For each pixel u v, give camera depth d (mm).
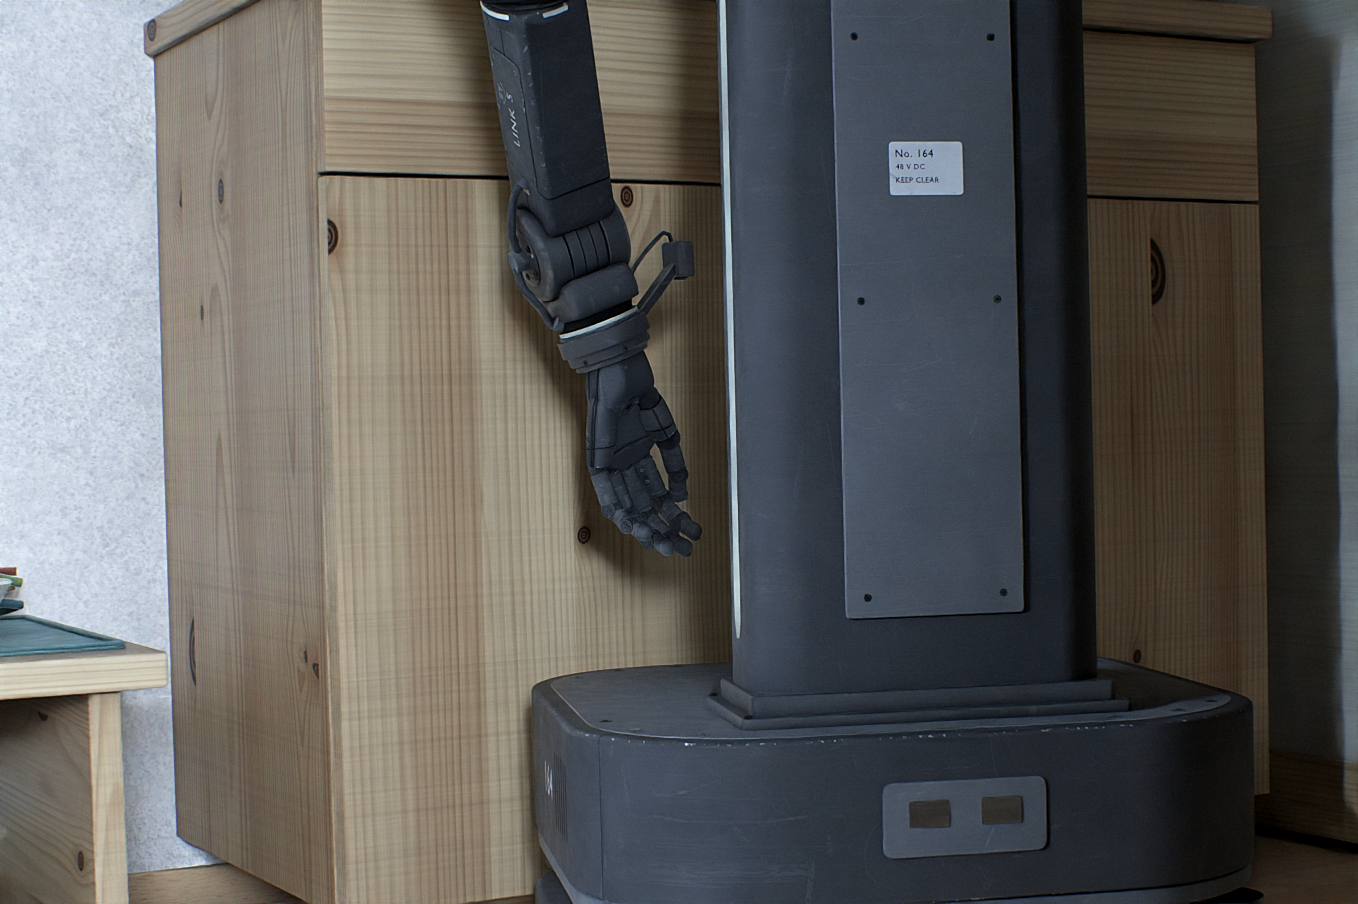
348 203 1724
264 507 1853
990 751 1371
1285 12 2276
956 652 1425
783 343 1406
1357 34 2193
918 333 1415
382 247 1737
